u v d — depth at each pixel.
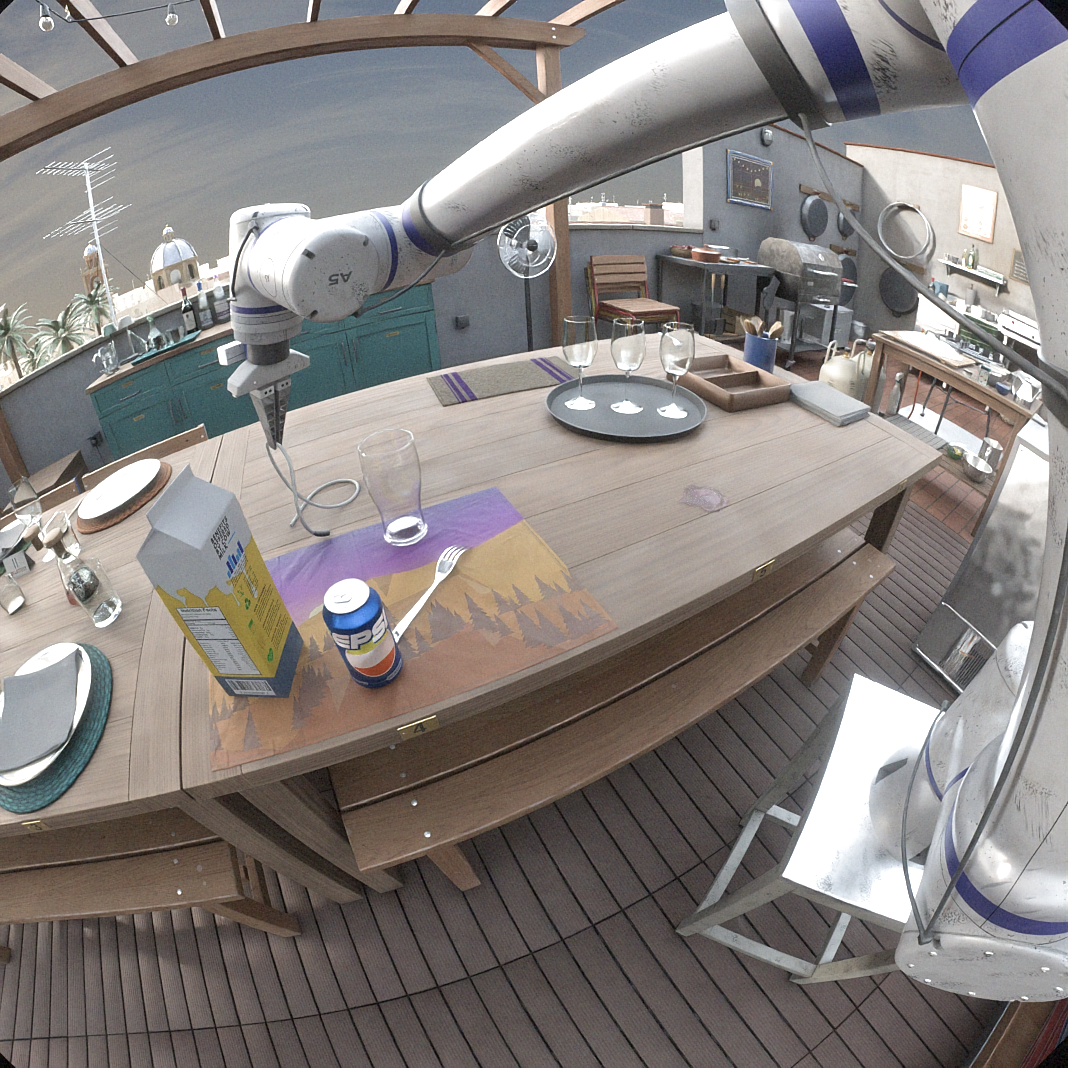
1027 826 0.120
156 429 2.035
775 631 0.903
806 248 2.954
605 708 0.805
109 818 0.354
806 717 1.182
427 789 0.694
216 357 2.025
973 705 0.312
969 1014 0.362
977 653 1.010
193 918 0.731
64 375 1.867
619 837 0.989
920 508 1.940
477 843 0.997
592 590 0.616
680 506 0.751
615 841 0.983
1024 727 0.112
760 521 0.710
